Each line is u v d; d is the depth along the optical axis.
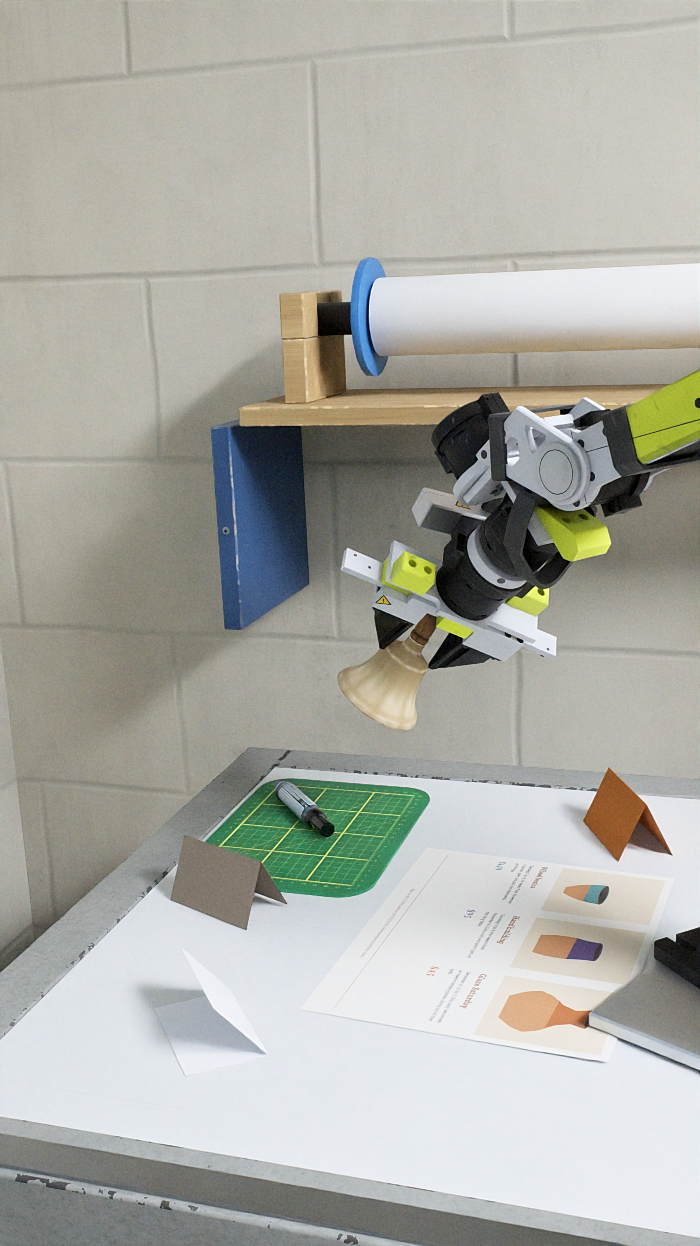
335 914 1.060
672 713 1.397
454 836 1.197
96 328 1.485
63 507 1.556
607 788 1.196
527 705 1.443
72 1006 0.942
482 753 1.474
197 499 1.501
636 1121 0.789
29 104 1.442
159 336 1.465
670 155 1.260
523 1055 0.860
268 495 1.353
